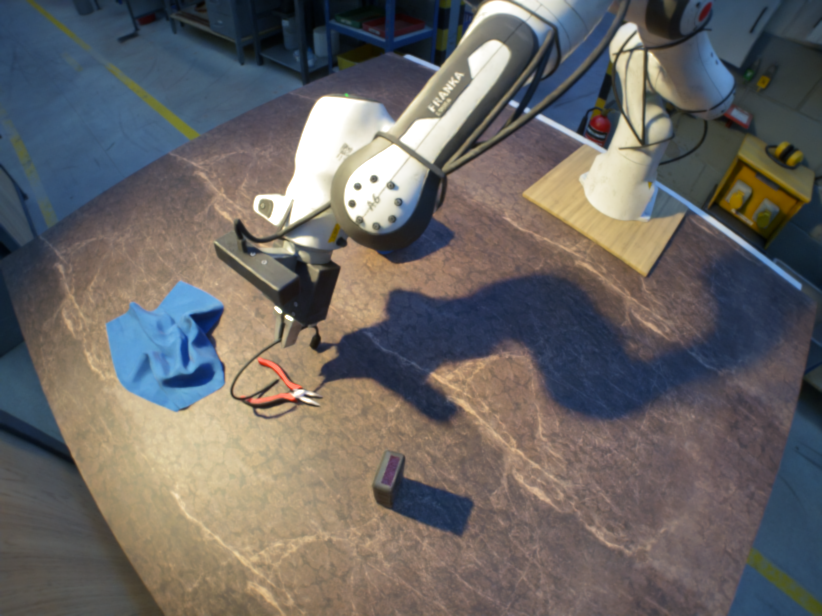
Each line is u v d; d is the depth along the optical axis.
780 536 1.264
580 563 0.511
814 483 1.381
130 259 0.776
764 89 1.455
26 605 0.387
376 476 0.468
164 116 2.658
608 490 0.572
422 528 0.538
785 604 1.139
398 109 1.112
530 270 0.805
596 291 0.785
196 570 0.478
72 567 0.487
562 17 0.355
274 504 0.544
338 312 0.730
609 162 0.839
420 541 0.528
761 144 1.542
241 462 0.574
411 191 0.377
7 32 3.881
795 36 1.287
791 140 1.486
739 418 0.638
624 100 0.742
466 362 0.687
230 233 0.497
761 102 1.494
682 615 0.460
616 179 0.838
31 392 1.454
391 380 0.663
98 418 0.586
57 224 0.830
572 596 0.484
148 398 0.615
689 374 0.688
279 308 0.577
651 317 0.756
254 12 2.731
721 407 0.651
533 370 0.684
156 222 0.837
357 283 0.767
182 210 0.859
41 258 0.769
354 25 2.424
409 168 0.372
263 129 1.039
